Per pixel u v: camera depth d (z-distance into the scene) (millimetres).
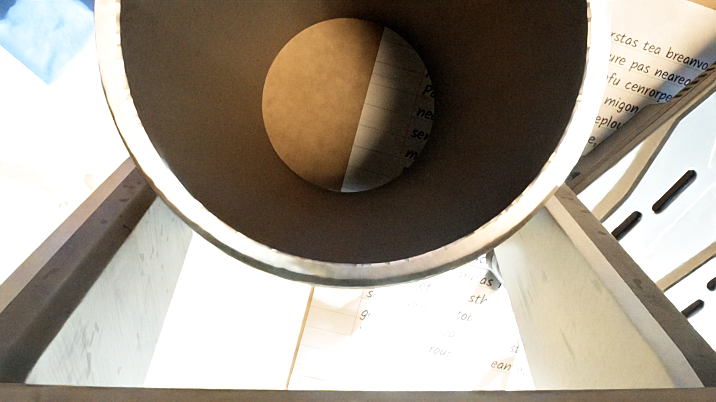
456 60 137
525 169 73
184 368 185
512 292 92
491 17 101
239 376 186
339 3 156
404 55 176
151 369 184
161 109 74
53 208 176
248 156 123
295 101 176
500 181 79
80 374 56
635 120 177
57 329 51
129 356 69
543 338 77
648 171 158
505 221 67
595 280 62
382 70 177
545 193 67
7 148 173
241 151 118
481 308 188
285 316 185
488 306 188
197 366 185
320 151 179
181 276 181
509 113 94
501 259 99
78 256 60
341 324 186
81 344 56
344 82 177
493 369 191
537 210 70
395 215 106
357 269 67
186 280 181
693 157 159
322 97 177
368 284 67
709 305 165
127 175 81
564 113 69
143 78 69
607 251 67
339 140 179
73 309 54
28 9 164
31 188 175
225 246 66
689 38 181
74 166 175
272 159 157
